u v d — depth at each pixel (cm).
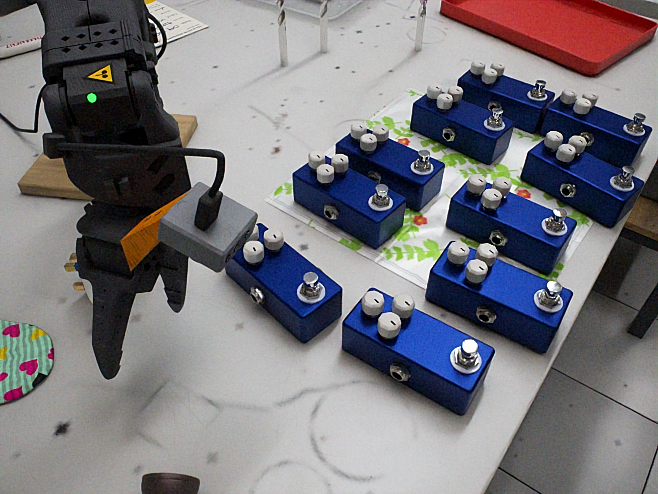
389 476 36.3
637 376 132.1
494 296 42.2
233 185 56.5
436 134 60.8
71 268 43.7
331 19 83.0
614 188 50.9
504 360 42.4
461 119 58.5
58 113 27.7
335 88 69.4
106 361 33.4
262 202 54.8
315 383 41.0
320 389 40.7
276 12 84.7
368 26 81.4
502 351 43.0
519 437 121.7
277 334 44.0
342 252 50.2
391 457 37.2
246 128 63.5
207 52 75.9
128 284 31.9
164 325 44.6
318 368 41.9
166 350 43.0
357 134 54.8
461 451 37.5
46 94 27.6
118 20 31.9
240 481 36.1
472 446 37.7
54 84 28.1
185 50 76.3
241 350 43.0
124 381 41.1
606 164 53.3
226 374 41.5
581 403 127.3
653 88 69.9
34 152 60.4
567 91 59.6
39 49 76.8
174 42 78.0
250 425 38.8
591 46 76.9
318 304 41.8
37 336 43.2
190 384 41.0
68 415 39.2
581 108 58.1
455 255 43.2
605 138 57.7
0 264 49.1
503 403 39.9
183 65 73.5
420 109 60.4
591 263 49.3
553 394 128.9
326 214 51.1
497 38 79.0
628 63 74.3
